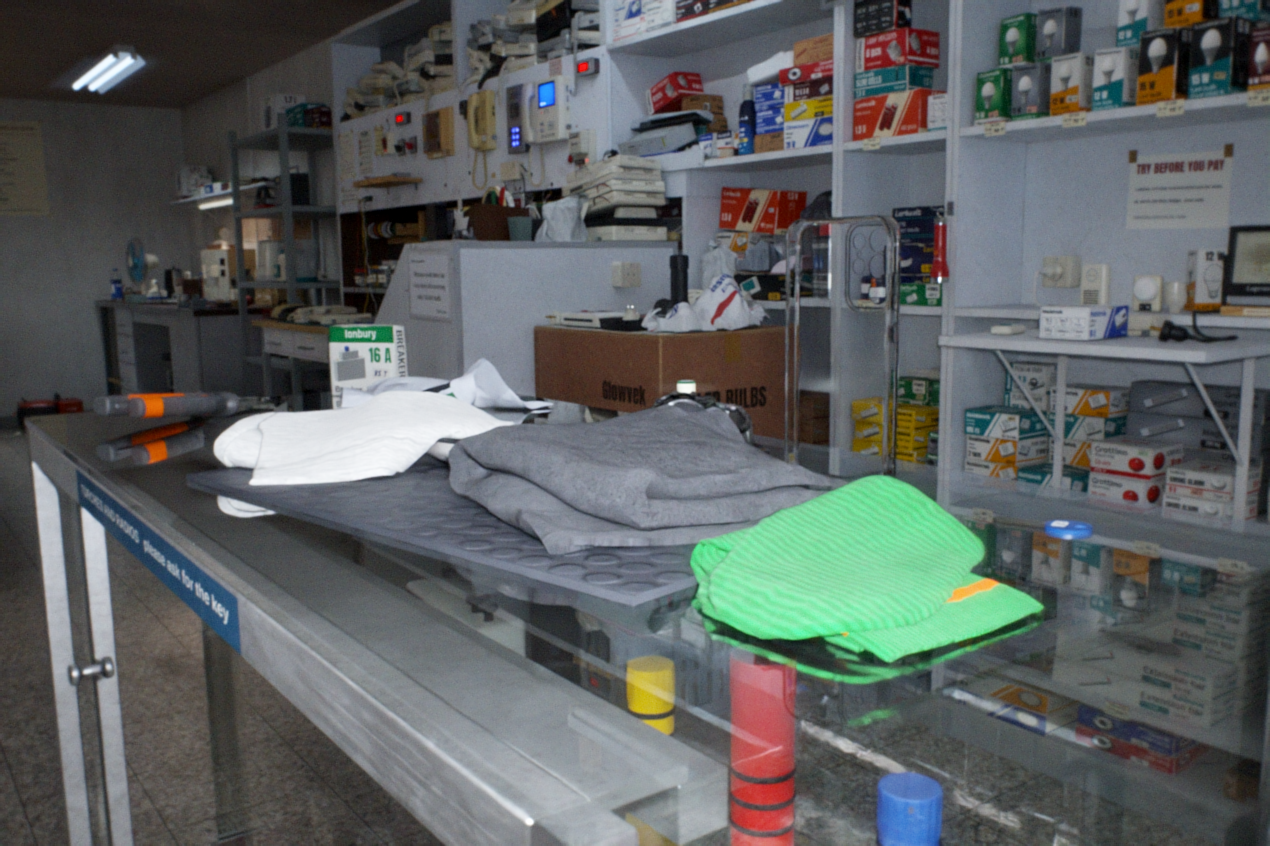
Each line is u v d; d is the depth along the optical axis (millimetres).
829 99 2630
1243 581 2064
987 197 2391
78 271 7791
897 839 496
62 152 7646
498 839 311
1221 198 2117
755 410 2593
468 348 2748
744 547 471
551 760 331
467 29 4066
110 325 7956
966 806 2197
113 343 7981
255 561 560
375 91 4796
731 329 2526
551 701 376
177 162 8104
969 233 2368
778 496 569
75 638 3264
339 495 661
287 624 460
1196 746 2148
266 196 5588
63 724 1097
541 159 3634
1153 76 1994
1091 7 2294
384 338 1172
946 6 2586
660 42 3187
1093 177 2329
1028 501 2262
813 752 2451
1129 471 2113
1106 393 2238
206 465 6063
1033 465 2326
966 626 409
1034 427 2339
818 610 405
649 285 3060
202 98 7591
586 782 317
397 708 372
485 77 3876
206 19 5185
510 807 304
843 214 2603
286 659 455
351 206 4994
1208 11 2002
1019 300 2501
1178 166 2178
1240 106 1876
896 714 2650
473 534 561
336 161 5088
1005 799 2222
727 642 2653
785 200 2927
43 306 7683
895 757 2420
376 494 662
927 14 2632
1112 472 2141
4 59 6053
